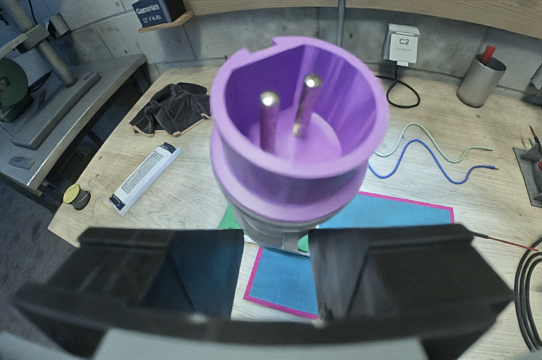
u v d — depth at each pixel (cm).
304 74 7.1
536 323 20.8
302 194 5.8
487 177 33.9
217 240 7.8
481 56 38.1
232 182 7.1
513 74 38.7
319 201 6.8
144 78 77.1
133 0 53.1
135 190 43.1
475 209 31.6
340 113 7.5
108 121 119.8
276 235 13.4
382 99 5.3
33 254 135.2
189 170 45.8
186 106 54.8
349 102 6.7
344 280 5.5
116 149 54.3
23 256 135.8
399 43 40.1
